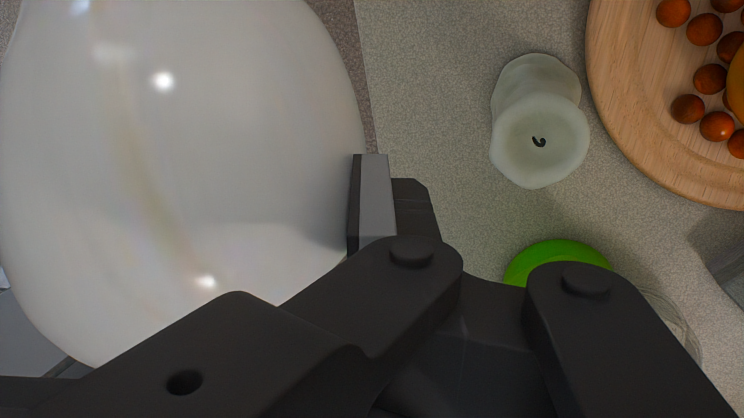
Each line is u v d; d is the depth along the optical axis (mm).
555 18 292
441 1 309
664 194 309
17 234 75
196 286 77
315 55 91
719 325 329
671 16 249
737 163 275
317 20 101
